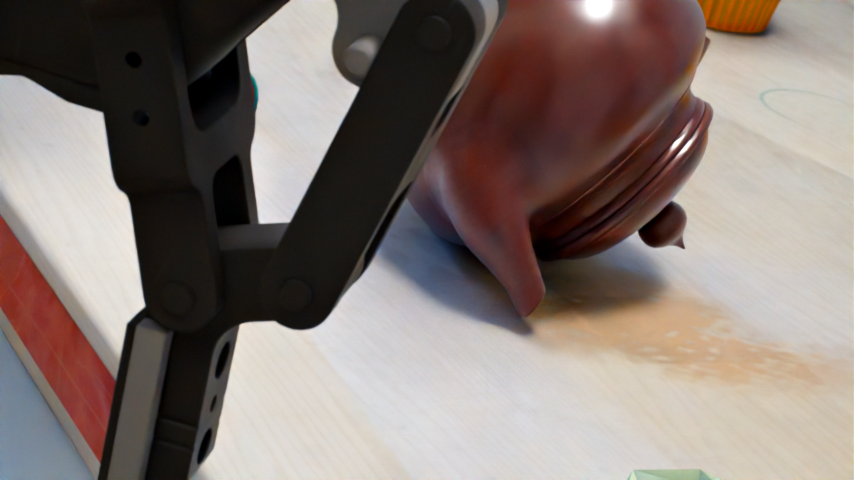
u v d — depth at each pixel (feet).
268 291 1.135
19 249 2.108
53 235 2.074
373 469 1.782
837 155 2.873
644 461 1.906
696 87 3.023
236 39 1.115
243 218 1.196
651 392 2.044
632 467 1.890
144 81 1.097
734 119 2.921
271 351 1.945
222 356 1.208
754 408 2.062
